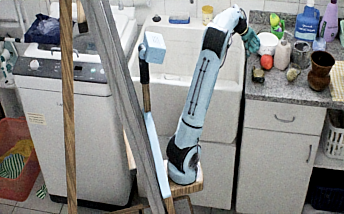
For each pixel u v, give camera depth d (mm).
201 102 1618
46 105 2117
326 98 1896
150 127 1842
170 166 1740
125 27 2269
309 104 1902
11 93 2983
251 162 2211
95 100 2034
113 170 2308
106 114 2074
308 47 2181
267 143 2114
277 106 1972
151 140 1790
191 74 2529
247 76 2023
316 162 2175
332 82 1966
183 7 2400
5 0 2472
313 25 2157
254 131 2085
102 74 1980
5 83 2741
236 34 2316
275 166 2196
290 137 2064
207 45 1570
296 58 2030
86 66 2010
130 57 2303
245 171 2258
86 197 2500
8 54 2718
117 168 2295
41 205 2630
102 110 2063
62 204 2633
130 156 1546
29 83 2049
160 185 1624
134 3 2443
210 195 2437
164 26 2373
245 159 2207
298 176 2207
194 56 2451
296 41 2061
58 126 2189
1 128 2864
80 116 2116
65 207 2616
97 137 2181
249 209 2432
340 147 2139
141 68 1770
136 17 2495
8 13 2520
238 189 2350
